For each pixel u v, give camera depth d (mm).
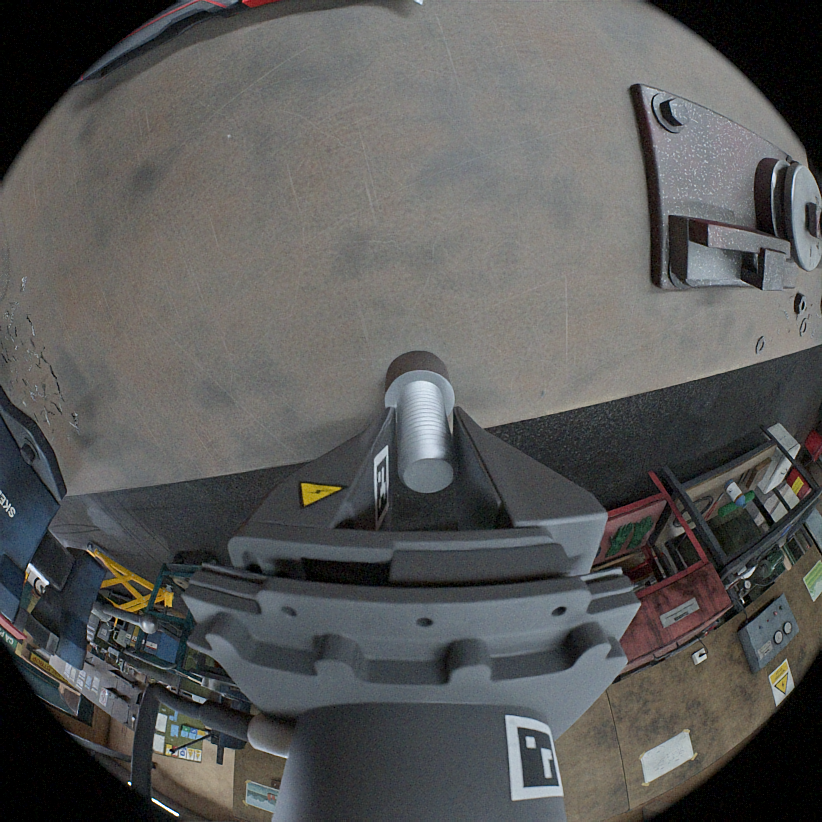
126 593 2501
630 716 871
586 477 1478
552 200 115
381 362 156
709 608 799
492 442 93
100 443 175
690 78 58
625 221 118
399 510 1516
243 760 922
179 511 1518
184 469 190
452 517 1567
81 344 132
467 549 53
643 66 64
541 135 98
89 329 128
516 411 175
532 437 1310
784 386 1243
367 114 93
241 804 627
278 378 157
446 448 107
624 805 411
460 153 104
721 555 960
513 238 125
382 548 51
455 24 65
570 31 60
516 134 98
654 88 66
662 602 932
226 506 1483
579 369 162
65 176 70
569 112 90
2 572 84
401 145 102
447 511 1538
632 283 135
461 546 52
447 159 106
